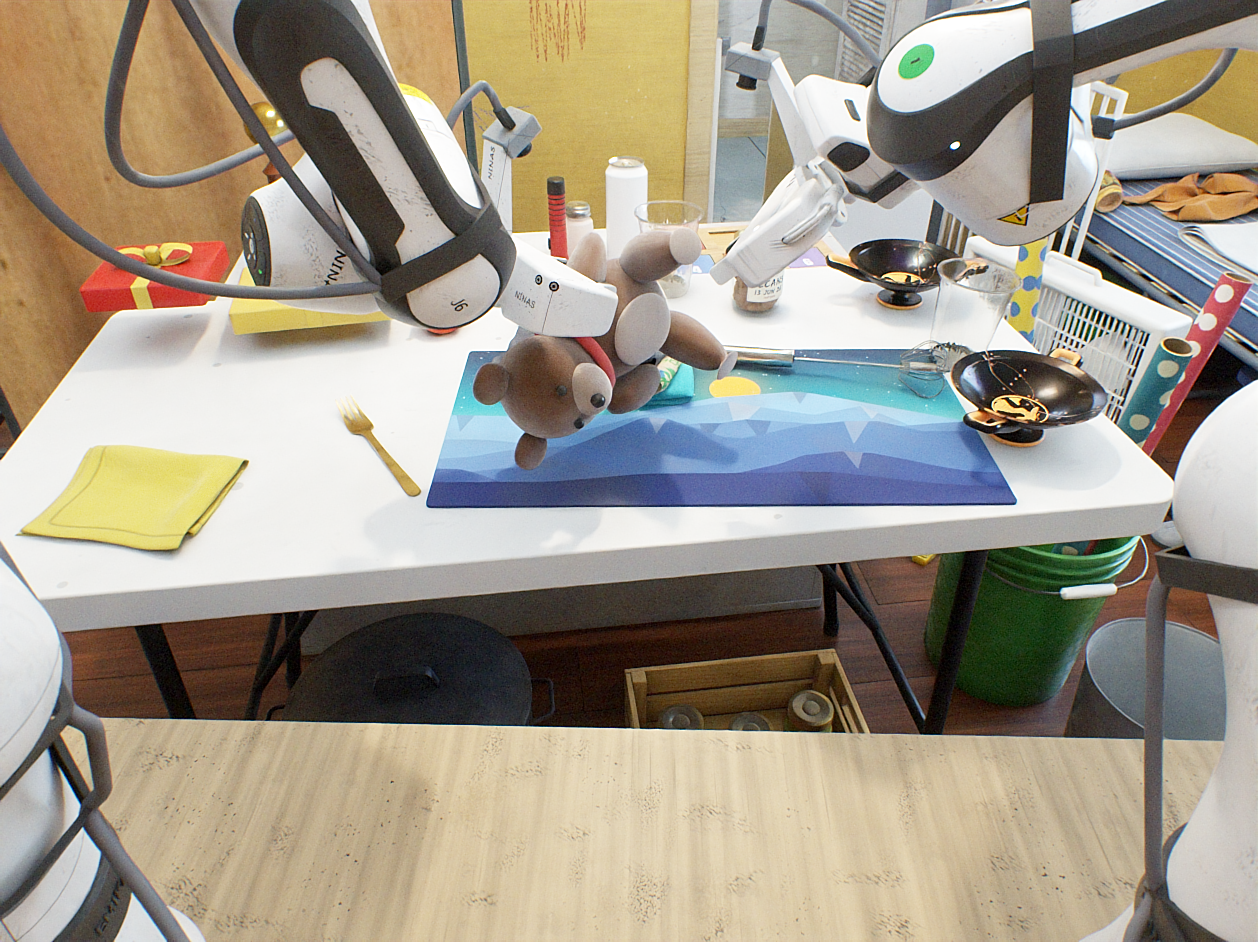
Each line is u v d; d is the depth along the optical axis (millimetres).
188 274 1112
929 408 1032
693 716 1415
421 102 621
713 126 2862
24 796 374
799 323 1216
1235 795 373
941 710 1188
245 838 602
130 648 1730
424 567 823
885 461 947
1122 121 603
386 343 1174
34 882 376
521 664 1359
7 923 385
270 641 1382
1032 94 515
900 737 667
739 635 1752
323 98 458
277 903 566
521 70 2682
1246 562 342
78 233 425
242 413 1035
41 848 392
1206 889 394
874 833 603
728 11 4214
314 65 444
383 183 507
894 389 1067
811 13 4265
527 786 634
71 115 1640
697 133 2840
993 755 654
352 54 447
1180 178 2656
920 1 3684
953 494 900
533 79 2701
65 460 959
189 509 863
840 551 878
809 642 1737
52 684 303
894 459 949
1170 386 1146
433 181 521
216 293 486
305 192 493
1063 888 572
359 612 1669
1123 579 1878
